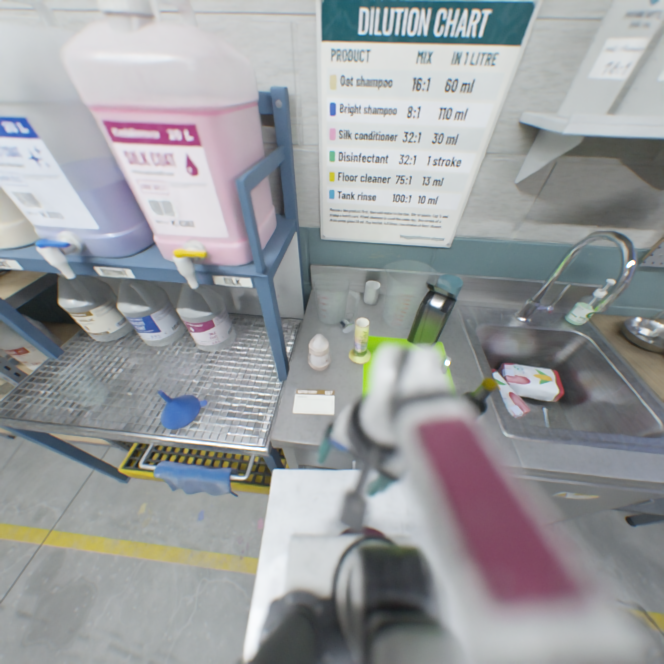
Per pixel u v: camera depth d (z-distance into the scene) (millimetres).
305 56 571
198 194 478
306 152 701
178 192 478
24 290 877
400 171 704
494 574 77
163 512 1203
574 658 61
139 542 1125
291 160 682
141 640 932
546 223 771
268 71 593
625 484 575
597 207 727
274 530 507
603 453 590
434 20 511
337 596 296
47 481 1283
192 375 892
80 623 958
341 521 204
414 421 142
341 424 283
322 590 322
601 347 824
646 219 736
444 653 162
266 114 650
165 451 1279
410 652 162
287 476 575
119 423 761
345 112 626
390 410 164
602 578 1076
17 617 965
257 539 1141
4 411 786
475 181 711
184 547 1117
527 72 555
